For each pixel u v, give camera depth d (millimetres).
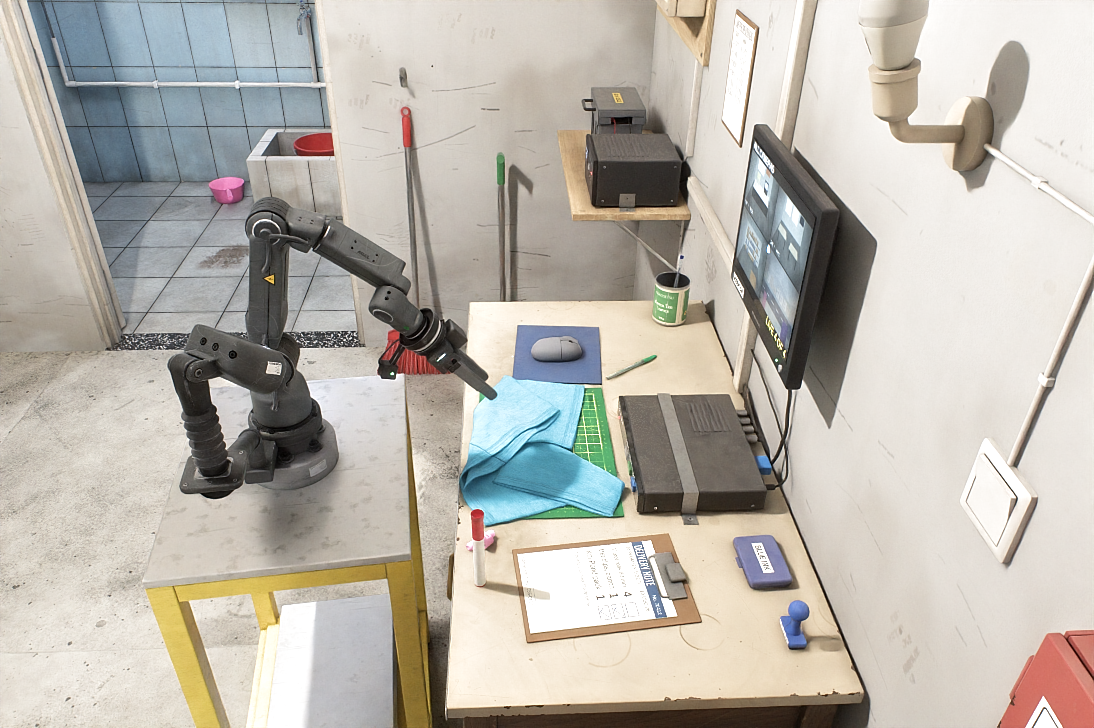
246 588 1225
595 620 1177
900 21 746
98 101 4231
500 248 2881
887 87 791
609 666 1119
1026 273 756
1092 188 670
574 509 1364
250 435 1165
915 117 955
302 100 4281
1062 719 487
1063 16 701
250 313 1207
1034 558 750
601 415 1576
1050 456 726
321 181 4038
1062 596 713
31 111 2631
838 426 1190
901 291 995
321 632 1762
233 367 831
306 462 1334
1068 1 695
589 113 2706
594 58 2611
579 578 1240
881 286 1048
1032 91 744
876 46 774
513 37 2564
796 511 1369
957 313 872
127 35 4066
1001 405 797
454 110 2678
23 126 2636
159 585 1192
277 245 1159
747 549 1279
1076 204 682
